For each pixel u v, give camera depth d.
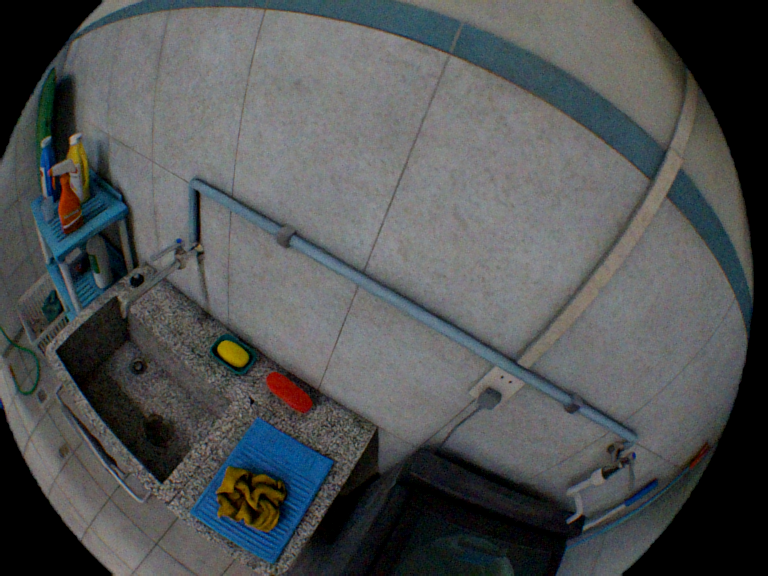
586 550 0.703
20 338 1.155
